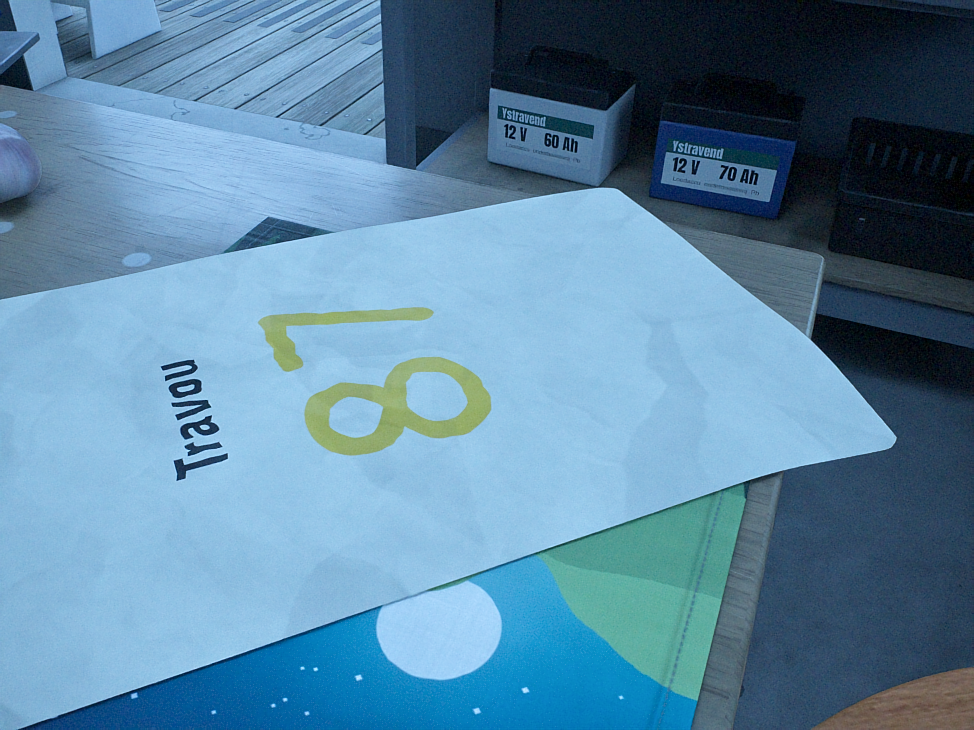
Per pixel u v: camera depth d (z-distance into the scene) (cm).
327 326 40.8
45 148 55.6
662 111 163.7
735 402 37.1
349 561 30.0
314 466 33.6
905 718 64.8
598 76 171.4
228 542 30.6
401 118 168.0
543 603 29.0
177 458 33.7
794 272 46.1
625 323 41.5
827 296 156.4
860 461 152.5
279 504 32.0
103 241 46.9
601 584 29.7
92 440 34.4
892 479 149.3
